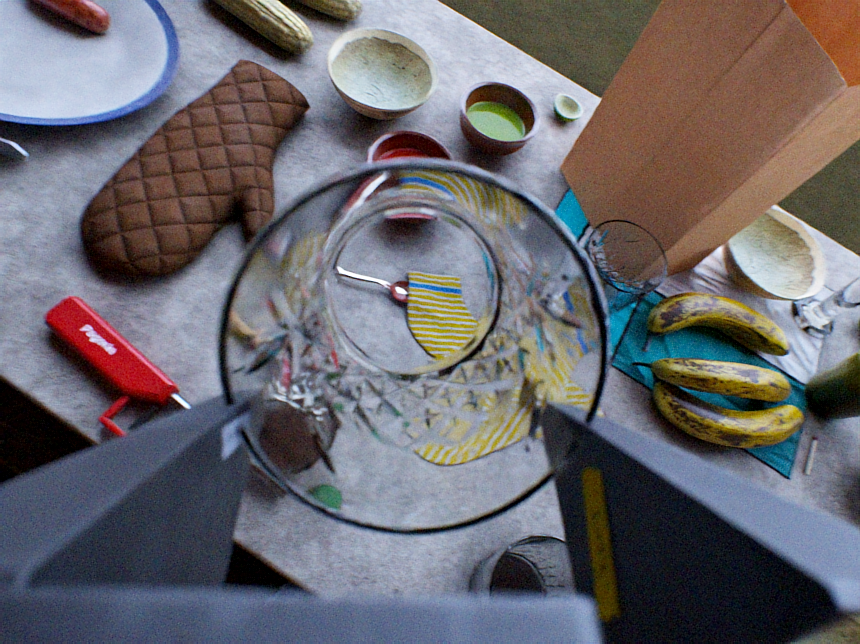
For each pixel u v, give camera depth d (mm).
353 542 478
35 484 71
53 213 545
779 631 63
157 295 533
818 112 400
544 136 721
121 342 487
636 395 592
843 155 2287
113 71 625
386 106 672
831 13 463
